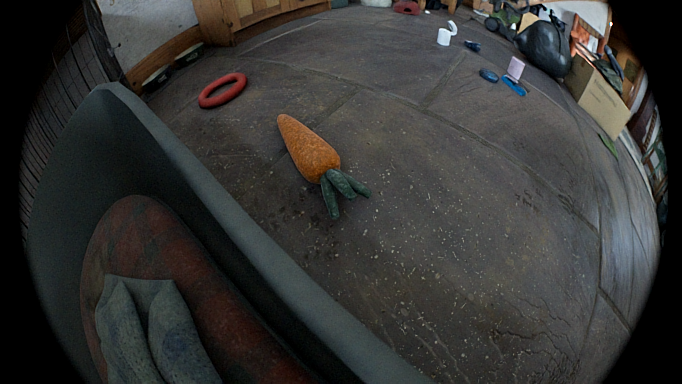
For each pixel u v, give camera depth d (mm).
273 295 201
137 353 64
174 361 71
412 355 173
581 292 150
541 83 535
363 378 68
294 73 485
